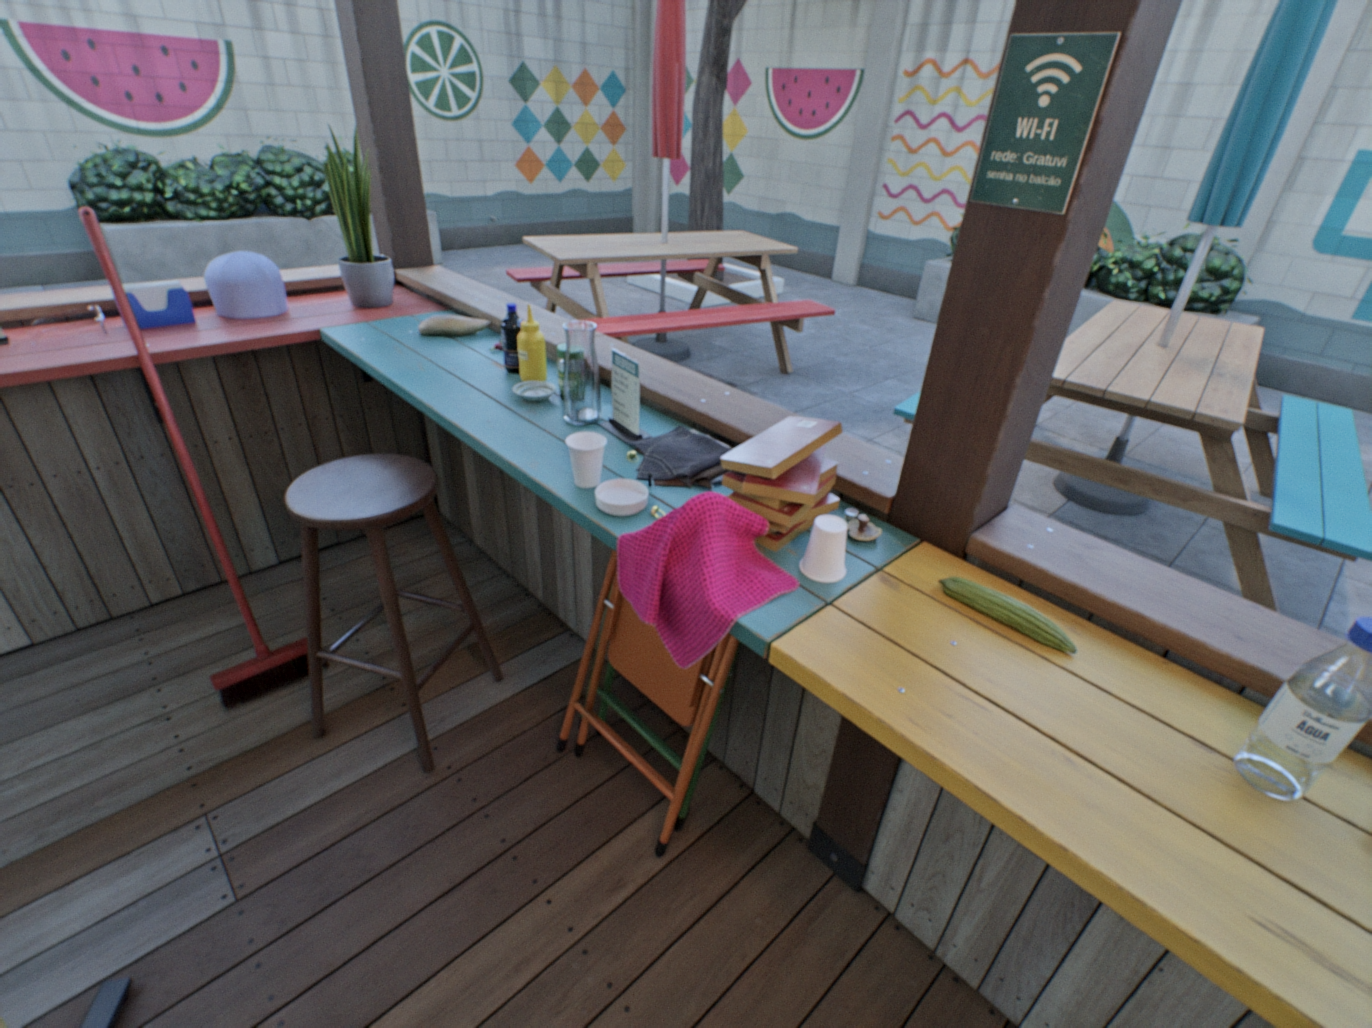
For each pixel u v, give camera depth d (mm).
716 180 6072
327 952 1389
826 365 4849
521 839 1628
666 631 1052
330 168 1875
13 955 1351
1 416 1806
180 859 1535
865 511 1202
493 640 2209
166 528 2184
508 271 4808
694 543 976
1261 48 2428
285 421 2298
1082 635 928
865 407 4191
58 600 2061
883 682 828
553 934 1444
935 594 989
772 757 1655
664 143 4097
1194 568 2836
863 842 1488
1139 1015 1125
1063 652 895
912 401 3050
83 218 1512
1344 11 4107
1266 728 705
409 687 1660
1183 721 802
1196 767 744
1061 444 3876
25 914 1417
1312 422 3122
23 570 1972
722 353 4944
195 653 2082
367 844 1592
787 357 4591
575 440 1197
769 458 1029
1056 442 3896
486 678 2064
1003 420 956
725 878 1572
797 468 1069
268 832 1602
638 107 8346
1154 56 790
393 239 2287
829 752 1492
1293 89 2412
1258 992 558
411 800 1696
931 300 5984
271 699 1946
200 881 1496
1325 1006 544
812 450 1059
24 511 1920
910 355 5179
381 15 2010
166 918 1426
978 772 721
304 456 2388
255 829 1607
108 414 1962
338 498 1520
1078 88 766
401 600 2354
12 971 1327
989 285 910
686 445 1314
